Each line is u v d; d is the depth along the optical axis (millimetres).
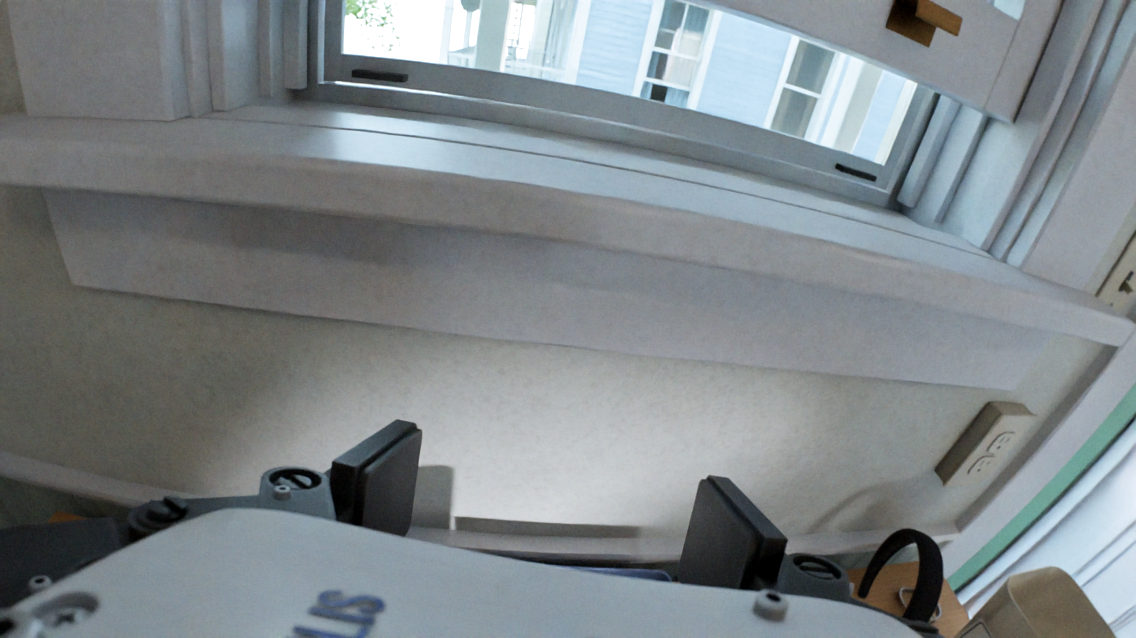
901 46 284
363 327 329
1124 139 259
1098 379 416
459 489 434
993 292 267
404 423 117
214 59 236
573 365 361
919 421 439
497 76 376
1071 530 1073
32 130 186
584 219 225
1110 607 875
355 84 372
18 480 398
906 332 347
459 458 410
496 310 309
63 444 380
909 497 522
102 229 252
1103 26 236
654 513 478
